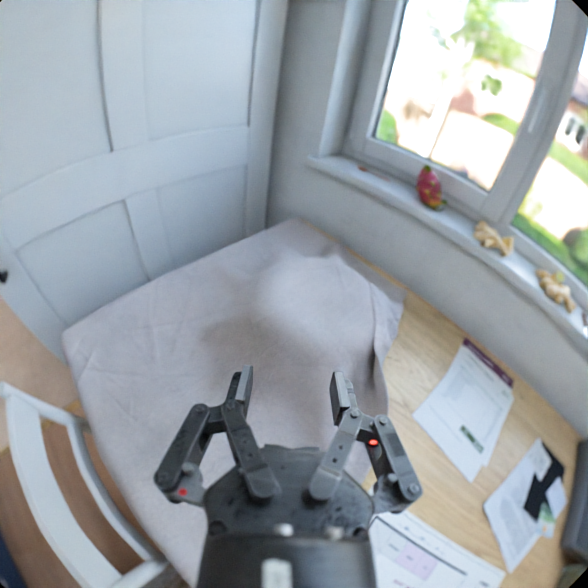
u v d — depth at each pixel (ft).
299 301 1.573
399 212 2.186
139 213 2.064
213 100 1.872
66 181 1.367
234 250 2.369
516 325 1.707
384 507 0.295
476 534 0.816
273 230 2.677
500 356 1.936
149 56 1.214
